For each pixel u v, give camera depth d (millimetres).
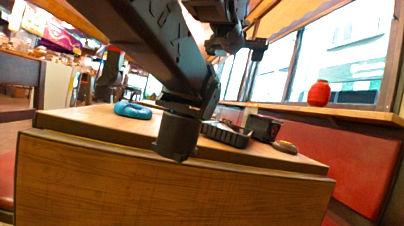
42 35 4028
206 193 278
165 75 152
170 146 190
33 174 206
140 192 249
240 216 301
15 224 203
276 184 315
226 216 293
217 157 307
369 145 559
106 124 268
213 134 367
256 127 552
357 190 557
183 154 193
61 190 218
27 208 206
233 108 2086
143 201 251
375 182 507
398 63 527
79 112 297
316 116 858
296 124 958
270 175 309
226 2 189
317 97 753
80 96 4209
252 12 2273
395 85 531
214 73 213
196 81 176
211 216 285
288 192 326
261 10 1978
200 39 3851
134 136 266
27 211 207
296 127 952
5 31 4877
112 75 525
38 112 227
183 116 202
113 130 257
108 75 522
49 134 218
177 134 189
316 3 1035
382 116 463
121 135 261
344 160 638
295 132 951
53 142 211
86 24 4369
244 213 303
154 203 256
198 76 178
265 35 1682
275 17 1560
